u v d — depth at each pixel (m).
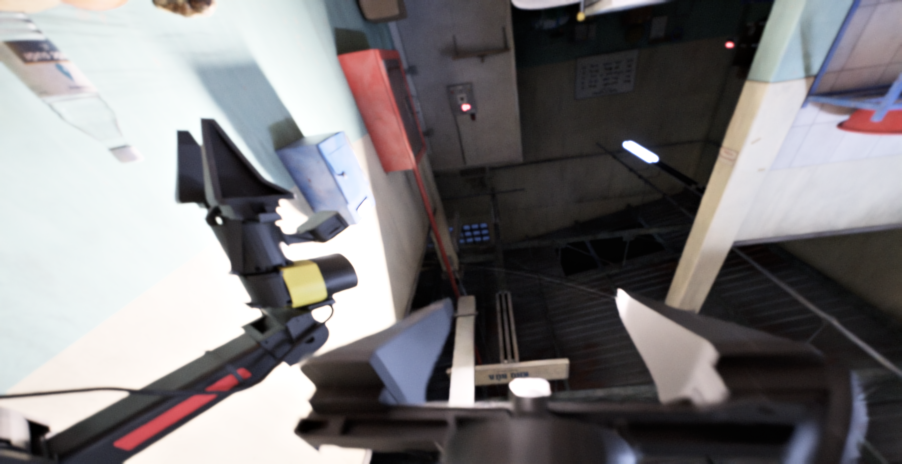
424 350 0.152
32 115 0.522
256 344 0.366
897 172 1.924
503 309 3.623
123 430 0.305
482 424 0.090
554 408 0.101
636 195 7.231
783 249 4.800
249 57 1.033
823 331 3.819
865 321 3.736
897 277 3.538
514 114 4.127
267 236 0.330
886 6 1.368
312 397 0.122
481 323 6.208
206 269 0.782
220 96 0.898
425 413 0.119
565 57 5.351
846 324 3.786
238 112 0.954
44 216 0.519
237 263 0.325
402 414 0.120
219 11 0.938
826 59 1.476
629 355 4.507
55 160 0.541
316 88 1.419
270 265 0.340
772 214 2.125
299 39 1.339
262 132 1.043
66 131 0.561
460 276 4.308
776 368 0.094
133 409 0.314
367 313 1.593
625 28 5.089
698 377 0.106
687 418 0.097
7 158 0.488
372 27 2.315
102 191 0.599
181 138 0.309
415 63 3.716
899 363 3.316
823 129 1.730
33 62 0.411
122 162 0.512
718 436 0.103
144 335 0.633
